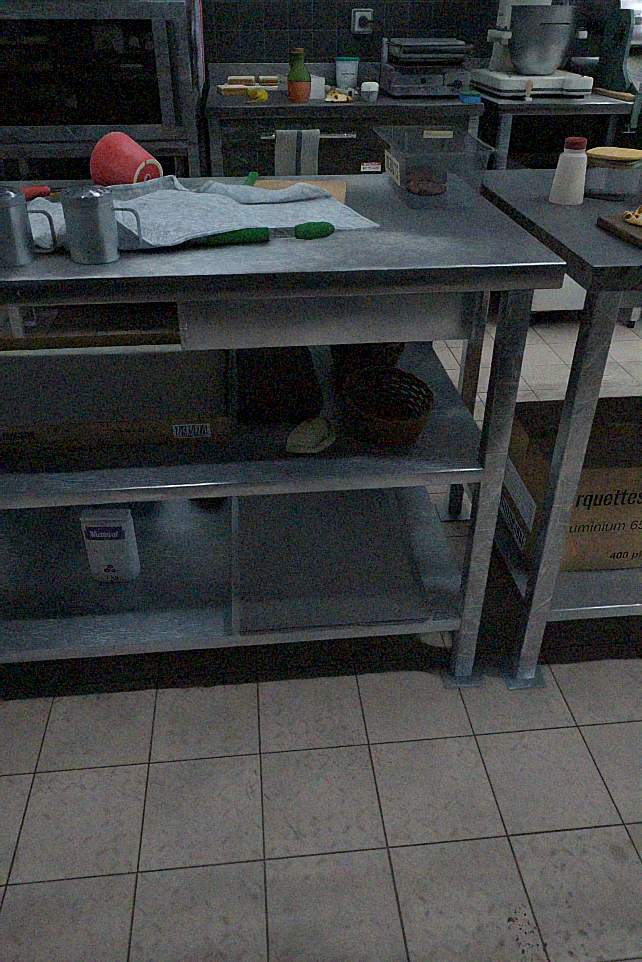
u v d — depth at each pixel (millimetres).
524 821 1312
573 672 1602
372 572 1601
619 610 1492
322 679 1584
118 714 1506
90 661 1626
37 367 1586
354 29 3073
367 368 1492
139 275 1019
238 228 1129
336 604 1517
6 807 1333
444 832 1294
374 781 1379
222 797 1350
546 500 1353
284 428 1416
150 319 3347
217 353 1650
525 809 1331
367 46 3139
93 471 1287
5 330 3233
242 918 1173
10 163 3245
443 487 2205
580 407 1219
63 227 1092
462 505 2116
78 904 1191
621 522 1510
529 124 3375
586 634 1697
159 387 1506
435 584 1584
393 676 1591
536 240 1165
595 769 1401
